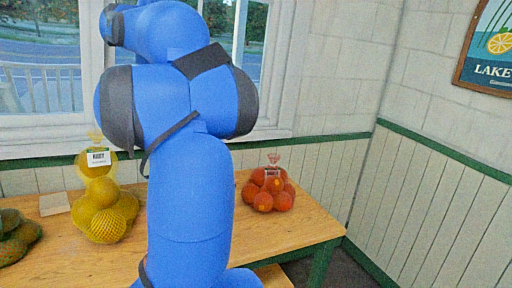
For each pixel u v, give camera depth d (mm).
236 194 1175
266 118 1470
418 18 1471
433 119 1452
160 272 348
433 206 1463
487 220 1223
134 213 905
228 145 1352
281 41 1319
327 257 1097
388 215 1731
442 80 1390
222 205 332
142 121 328
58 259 746
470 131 1282
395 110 1658
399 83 1620
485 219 1230
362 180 1902
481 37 1197
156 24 370
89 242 824
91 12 944
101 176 825
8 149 934
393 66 1647
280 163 1556
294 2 1275
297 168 1628
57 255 758
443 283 1415
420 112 1517
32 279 691
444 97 1388
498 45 1150
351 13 1409
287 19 1291
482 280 1264
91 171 819
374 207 1826
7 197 1012
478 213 1254
